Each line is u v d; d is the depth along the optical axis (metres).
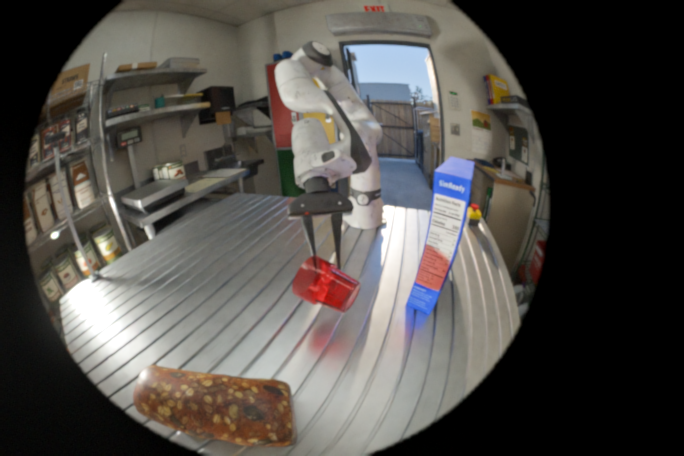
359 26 1.199
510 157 0.939
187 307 0.464
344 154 0.393
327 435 0.144
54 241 0.612
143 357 0.281
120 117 0.856
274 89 1.737
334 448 0.110
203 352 0.334
